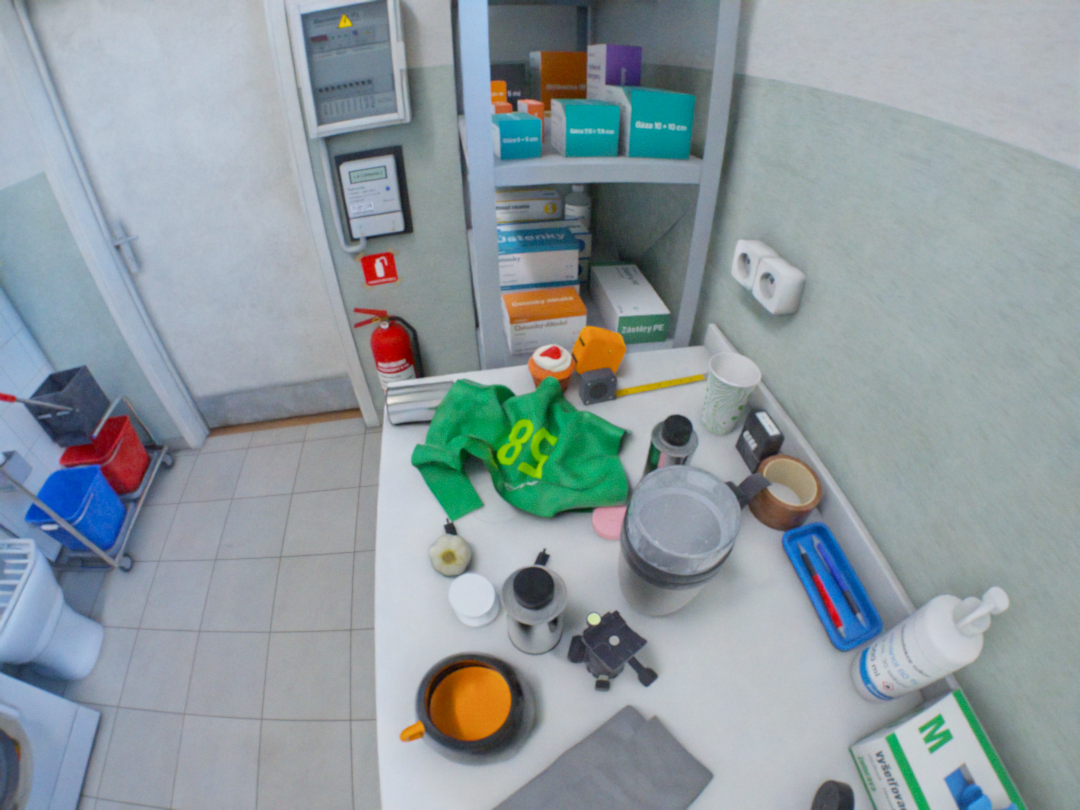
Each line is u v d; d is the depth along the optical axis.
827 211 0.475
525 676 0.416
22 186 0.911
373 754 0.979
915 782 0.239
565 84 0.928
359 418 2.004
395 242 1.456
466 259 1.551
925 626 0.288
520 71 0.897
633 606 0.447
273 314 1.658
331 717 1.048
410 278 1.556
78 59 0.825
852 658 0.393
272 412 1.944
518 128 0.608
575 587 0.494
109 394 1.542
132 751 0.845
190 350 1.659
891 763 0.261
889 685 0.321
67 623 0.970
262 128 1.191
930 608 0.296
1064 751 0.186
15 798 0.512
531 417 0.644
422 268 1.541
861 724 0.335
